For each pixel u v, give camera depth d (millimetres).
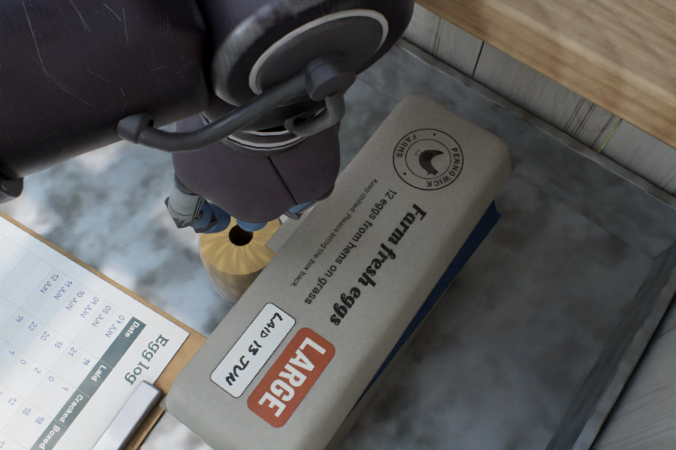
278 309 427
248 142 279
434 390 622
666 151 589
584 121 624
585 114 616
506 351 640
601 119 609
